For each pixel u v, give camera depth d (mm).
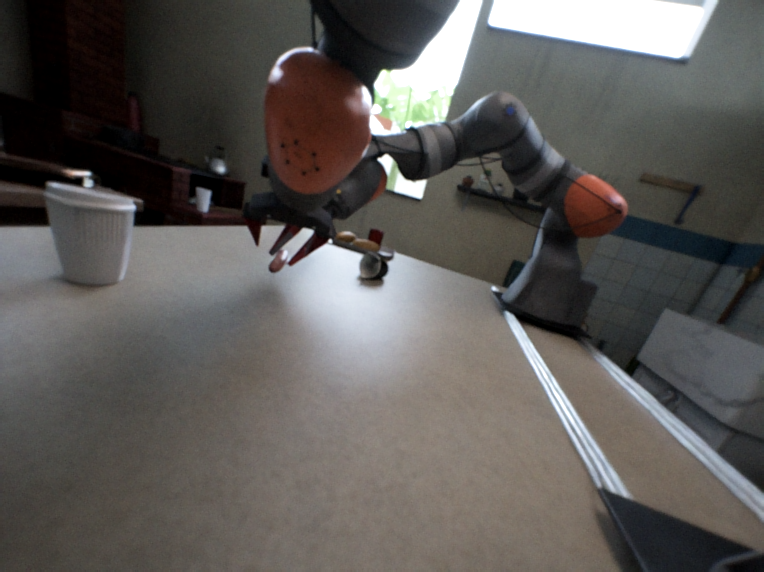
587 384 597
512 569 221
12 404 235
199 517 197
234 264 693
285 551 192
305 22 2133
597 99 1833
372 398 365
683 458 434
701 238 1872
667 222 1896
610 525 284
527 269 986
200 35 2342
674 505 335
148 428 247
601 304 2100
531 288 952
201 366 335
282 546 195
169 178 1937
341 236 1348
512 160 792
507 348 666
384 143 690
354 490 245
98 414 246
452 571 208
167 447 236
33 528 170
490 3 1849
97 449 220
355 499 238
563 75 1846
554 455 359
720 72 1674
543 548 243
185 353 348
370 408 346
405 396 388
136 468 215
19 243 495
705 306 1887
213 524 196
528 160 788
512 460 330
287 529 205
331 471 256
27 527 170
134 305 414
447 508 253
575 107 1869
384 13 212
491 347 644
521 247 2139
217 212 2127
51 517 177
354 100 295
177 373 314
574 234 909
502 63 1907
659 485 361
